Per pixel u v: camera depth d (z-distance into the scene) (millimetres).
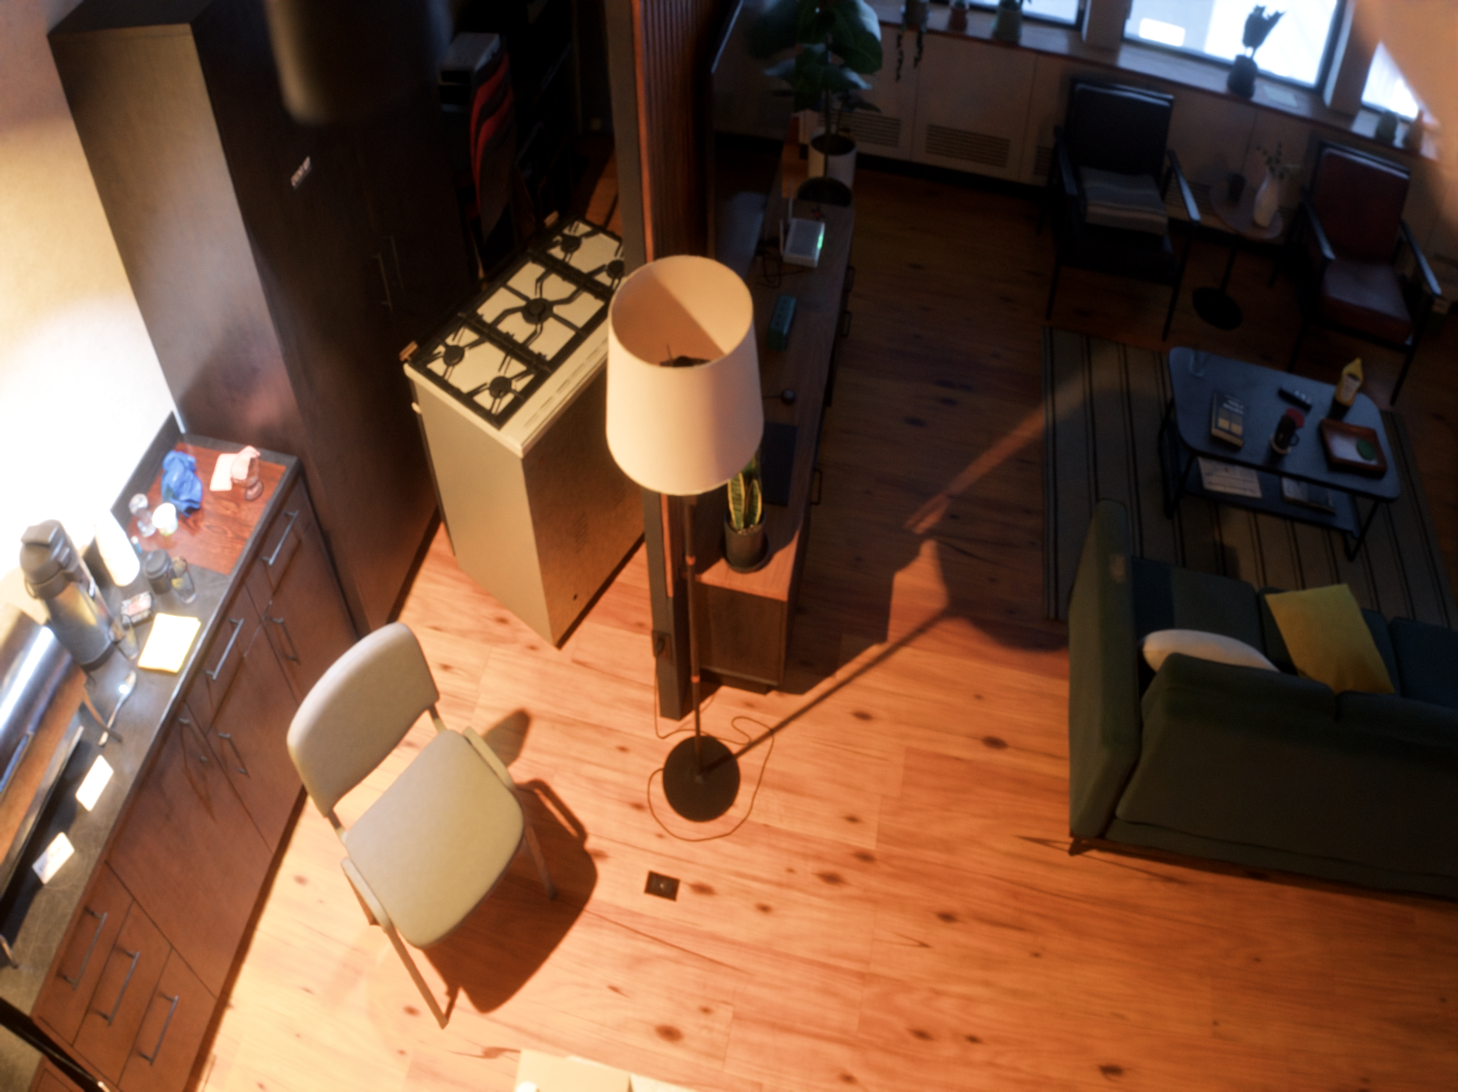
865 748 3462
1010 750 3437
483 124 3832
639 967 3031
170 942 2576
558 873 3215
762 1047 2881
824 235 4223
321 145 2821
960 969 2996
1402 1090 2619
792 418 3583
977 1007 2923
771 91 3284
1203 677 2580
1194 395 3862
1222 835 2837
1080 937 3031
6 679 2056
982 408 4424
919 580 3877
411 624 3798
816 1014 2934
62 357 2519
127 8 2261
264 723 3009
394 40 686
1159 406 4422
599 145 5758
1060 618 3745
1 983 2015
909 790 3363
